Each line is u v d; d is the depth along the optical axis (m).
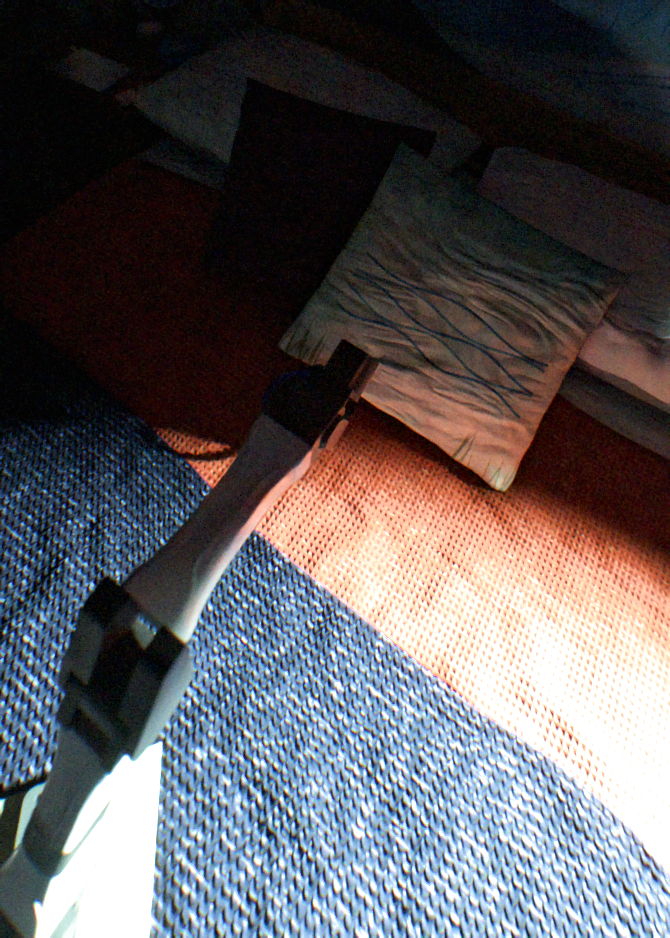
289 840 0.708
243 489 0.575
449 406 1.003
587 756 0.798
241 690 0.788
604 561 0.962
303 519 0.943
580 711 0.828
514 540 0.973
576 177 1.337
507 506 1.008
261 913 0.672
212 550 0.535
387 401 1.013
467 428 1.002
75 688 0.508
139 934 0.649
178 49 1.697
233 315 1.179
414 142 1.144
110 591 0.499
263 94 1.203
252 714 0.774
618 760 0.800
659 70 1.311
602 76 1.401
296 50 1.512
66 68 1.620
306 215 1.140
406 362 1.010
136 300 1.177
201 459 0.984
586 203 1.273
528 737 0.804
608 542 0.983
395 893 0.694
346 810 0.730
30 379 1.025
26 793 0.703
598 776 0.787
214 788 0.727
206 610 0.840
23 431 0.970
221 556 0.537
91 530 0.888
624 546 0.981
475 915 0.692
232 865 0.691
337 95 1.404
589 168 1.490
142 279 1.211
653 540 0.994
